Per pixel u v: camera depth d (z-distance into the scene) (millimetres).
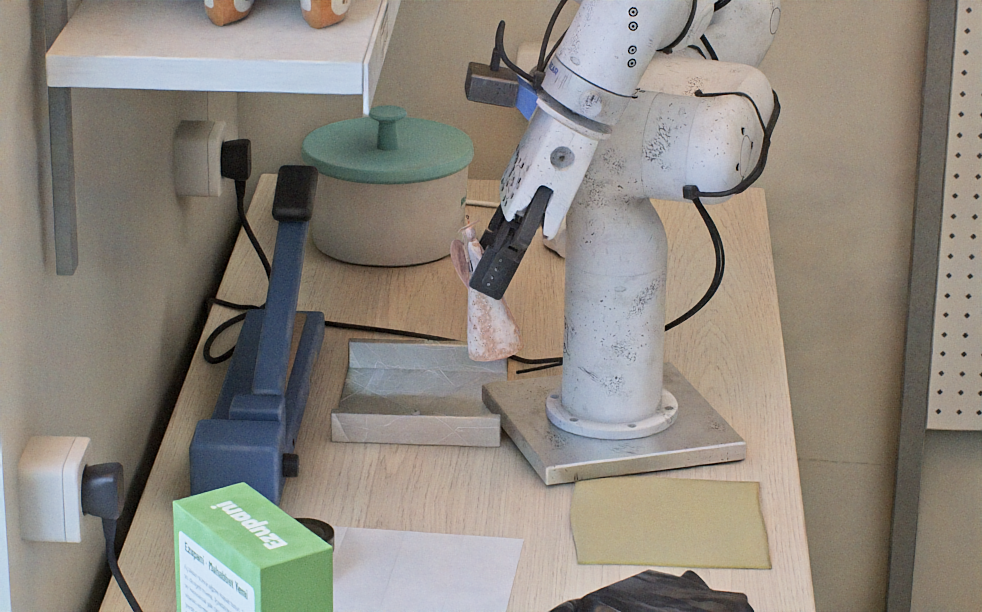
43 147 2203
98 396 2476
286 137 3353
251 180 3375
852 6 3261
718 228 3192
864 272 3381
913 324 3357
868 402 3442
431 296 2989
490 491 2552
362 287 3010
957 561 3516
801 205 3353
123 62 2069
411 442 2641
